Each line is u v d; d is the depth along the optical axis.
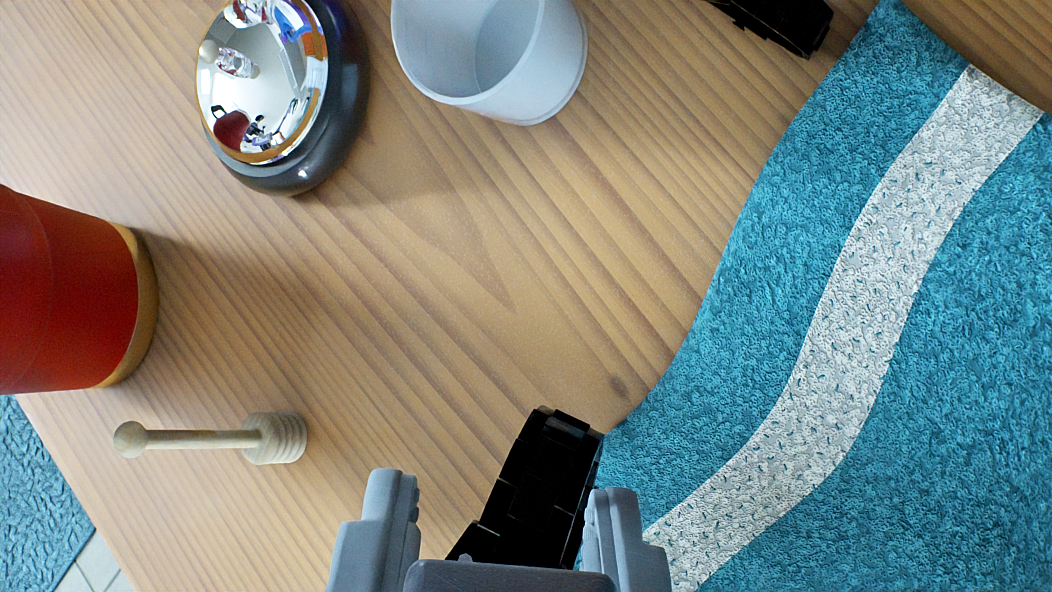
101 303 0.521
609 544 0.237
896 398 0.417
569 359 0.474
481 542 0.250
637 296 0.463
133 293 0.542
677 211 0.459
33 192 0.600
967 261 0.409
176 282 0.559
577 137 0.478
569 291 0.475
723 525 0.438
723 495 0.440
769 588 0.430
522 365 0.482
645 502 0.451
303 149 0.507
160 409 0.558
